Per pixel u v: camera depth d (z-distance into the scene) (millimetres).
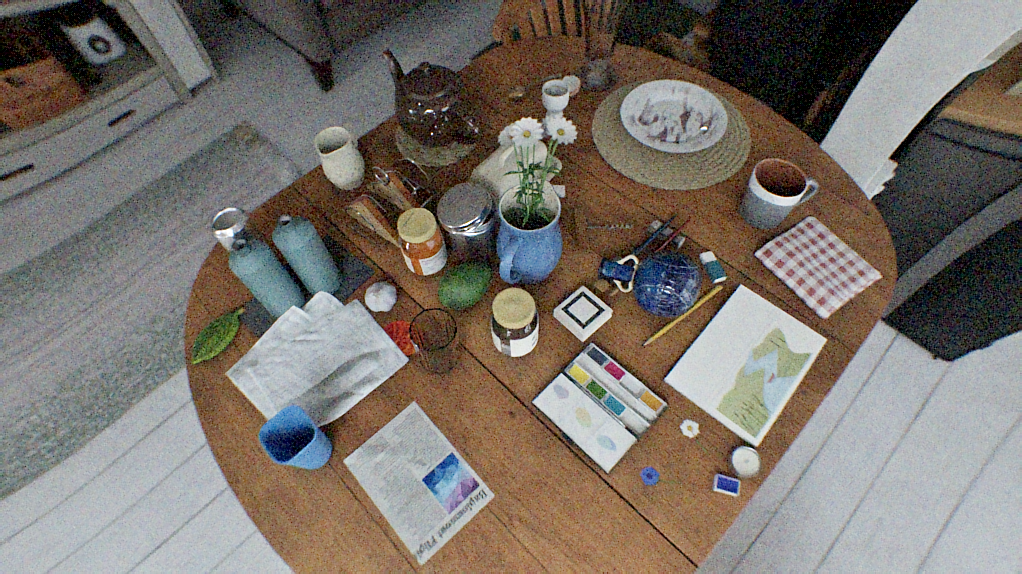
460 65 2294
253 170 2048
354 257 906
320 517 705
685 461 711
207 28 2581
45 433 1559
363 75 2300
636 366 782
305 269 795
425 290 868
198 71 2246
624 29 2342
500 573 659
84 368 1662
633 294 791
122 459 1513
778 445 713
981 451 1389
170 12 2019
